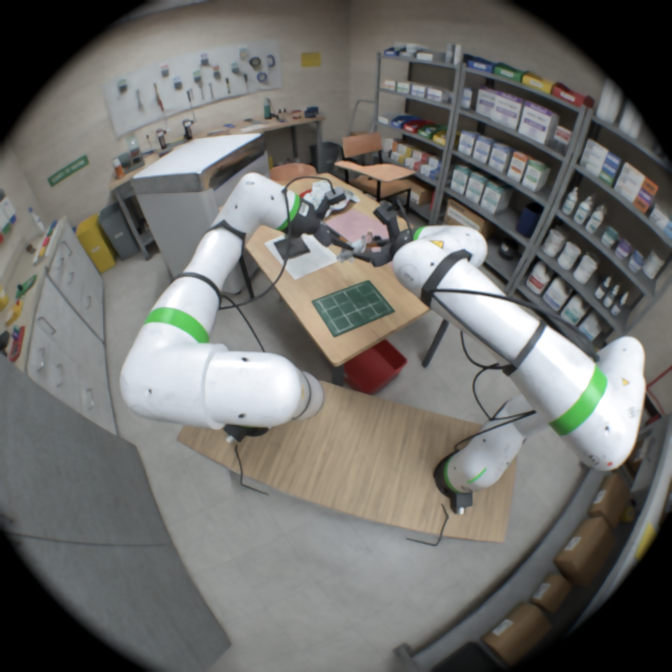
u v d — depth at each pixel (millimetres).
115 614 390
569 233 1643
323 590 1008
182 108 1991
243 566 1069
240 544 1139
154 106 1800
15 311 834
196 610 760
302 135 3003
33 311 882
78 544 478
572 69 814
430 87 1724
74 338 1290
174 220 1616
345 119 3092
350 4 1714
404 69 1983
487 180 1790
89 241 2062
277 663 730
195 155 1486
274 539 1166
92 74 1144
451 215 2280
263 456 866
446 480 739
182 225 1634
